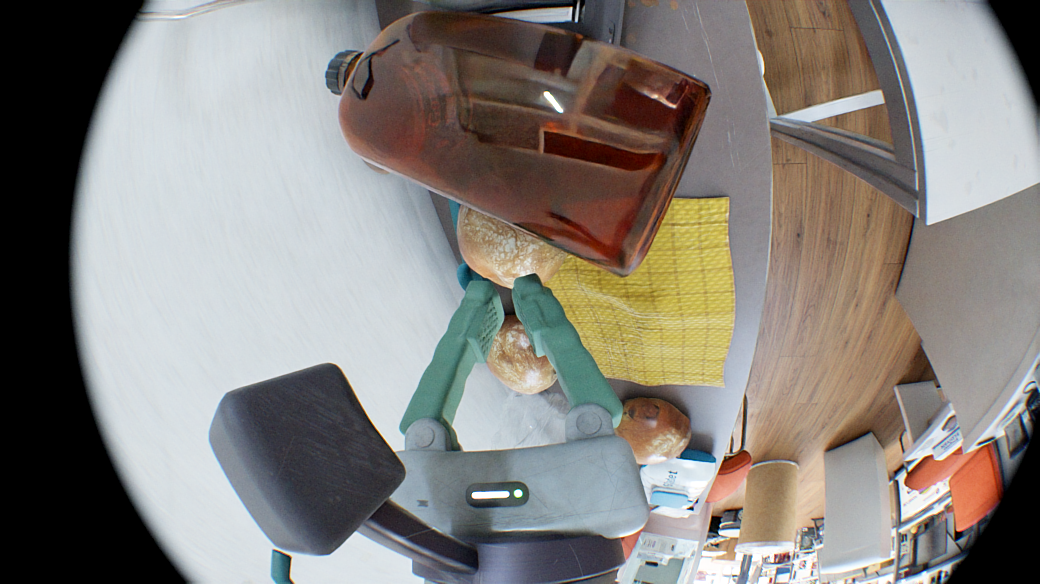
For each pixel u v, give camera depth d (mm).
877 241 646
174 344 67
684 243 203
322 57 163
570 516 60
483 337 144
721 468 888
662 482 320
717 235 188
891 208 572
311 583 85
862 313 776
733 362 237
